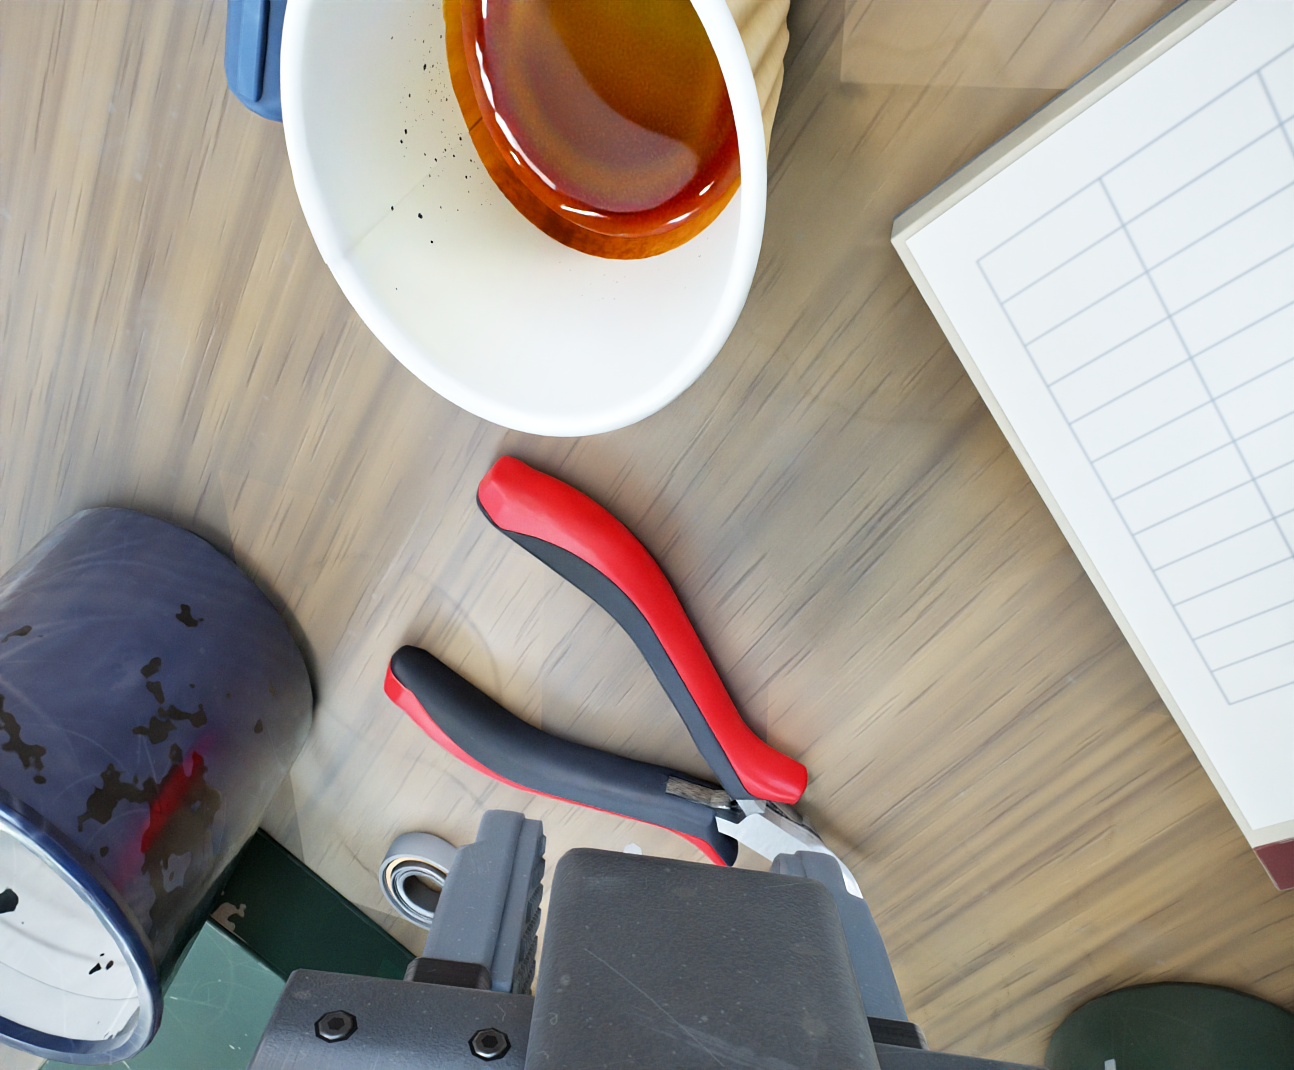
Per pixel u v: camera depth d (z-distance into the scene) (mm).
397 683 268
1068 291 175
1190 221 164
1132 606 201
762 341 203
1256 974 253
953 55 169
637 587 229
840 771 257
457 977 140
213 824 250
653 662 238
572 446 229
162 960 237
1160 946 257
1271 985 253
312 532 265
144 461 268
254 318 235
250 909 327
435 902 327
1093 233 169
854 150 181
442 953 146
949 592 221
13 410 271
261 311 233
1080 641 219
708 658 245
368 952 344
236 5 180
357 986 128
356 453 247
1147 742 227
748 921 109
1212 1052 245
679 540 234
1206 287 169
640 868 115
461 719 269
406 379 232
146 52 209
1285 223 161
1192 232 165
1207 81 154
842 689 243
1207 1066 243
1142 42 158
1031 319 179
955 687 234
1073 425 186
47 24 212
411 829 319
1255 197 160
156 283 238
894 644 232
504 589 257
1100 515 194
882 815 260
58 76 217
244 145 213
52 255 242
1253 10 149
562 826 298
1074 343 179
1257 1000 252
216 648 258
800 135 182
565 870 114
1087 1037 264
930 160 178
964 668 230
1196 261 167
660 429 220
